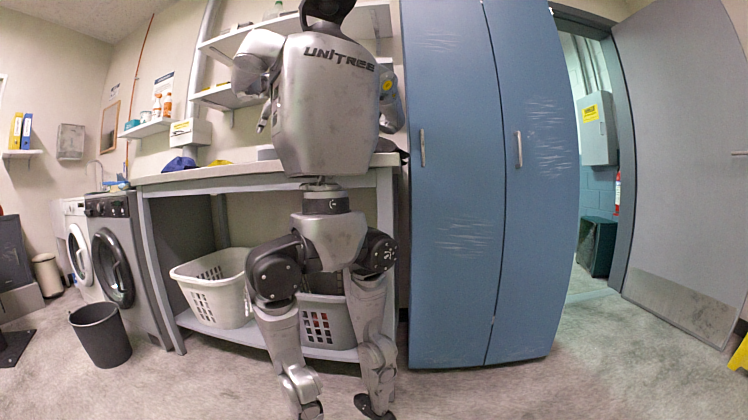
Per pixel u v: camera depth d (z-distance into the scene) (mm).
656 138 834
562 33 1852
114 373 531
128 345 695
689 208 643
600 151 1624
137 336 829
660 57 632
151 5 1115
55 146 999
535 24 624
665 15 458
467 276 756
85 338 486
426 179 737
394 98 577
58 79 845
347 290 591
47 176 948
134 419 369
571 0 937
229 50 1058
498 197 718
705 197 535
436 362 805
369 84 433
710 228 501
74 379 361
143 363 673
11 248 464
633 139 1052
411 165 738
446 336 788
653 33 604
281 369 448
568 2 944
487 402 644
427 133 721
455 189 731
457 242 748
